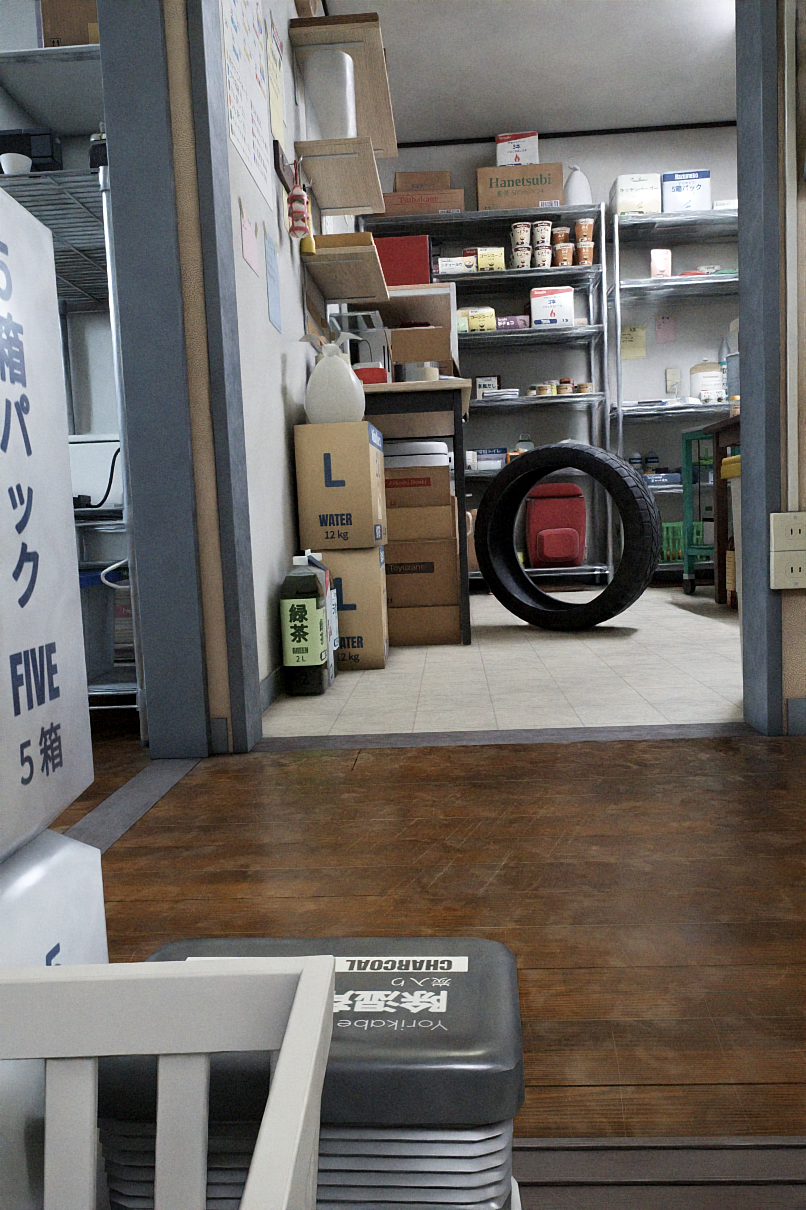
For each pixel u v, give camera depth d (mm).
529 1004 671
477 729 1567
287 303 2307
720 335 4618
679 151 4547
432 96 4112
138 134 1370
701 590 4133
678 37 3697
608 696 1803
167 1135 220
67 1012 218
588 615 2786
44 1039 218
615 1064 593
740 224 1456
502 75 3947
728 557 3304
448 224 4362
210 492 1444
